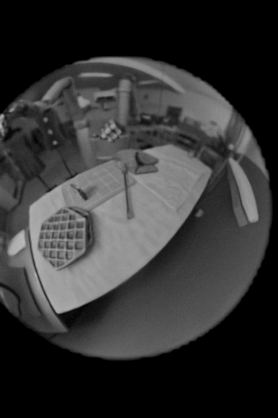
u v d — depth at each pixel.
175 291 0.226
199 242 0.395
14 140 0.442
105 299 0.554
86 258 0.200
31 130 2.354
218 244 0.231
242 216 0.070
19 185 1.641
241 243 0.110
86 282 0.166
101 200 0.296
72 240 0.189
